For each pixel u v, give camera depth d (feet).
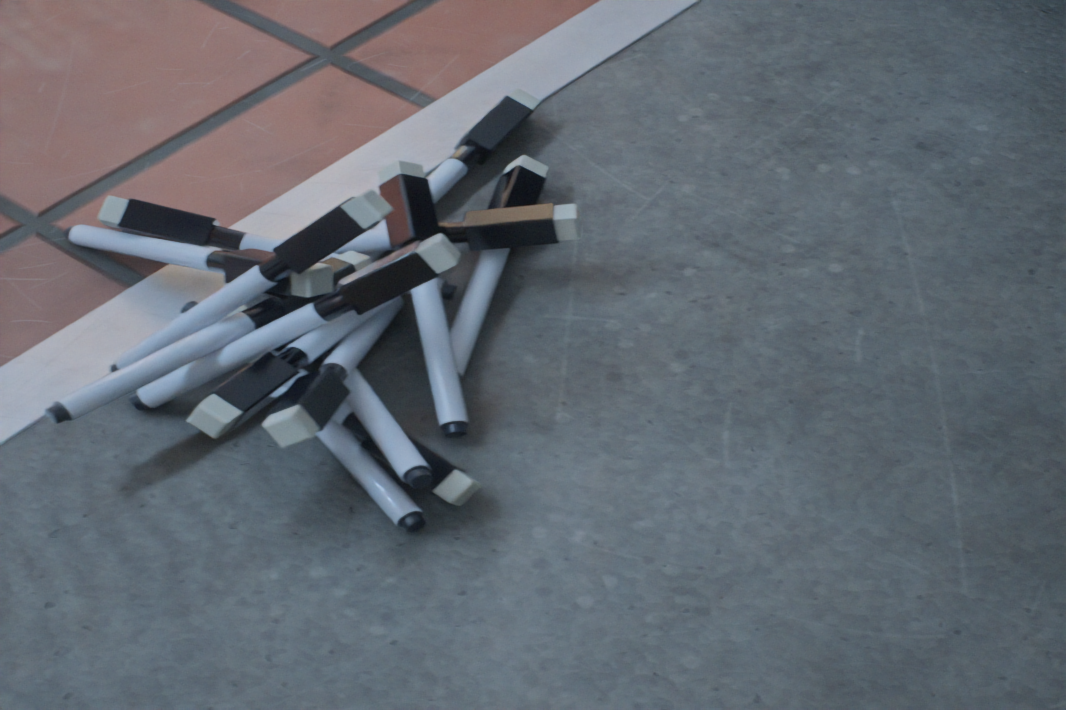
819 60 2.860
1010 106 2.795
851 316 2.499
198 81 2.799
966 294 2.531
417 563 2.216
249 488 2.286
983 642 2.156
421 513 2.241
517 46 2.869
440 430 2.354
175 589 2.184
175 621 2.155
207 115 2.748
